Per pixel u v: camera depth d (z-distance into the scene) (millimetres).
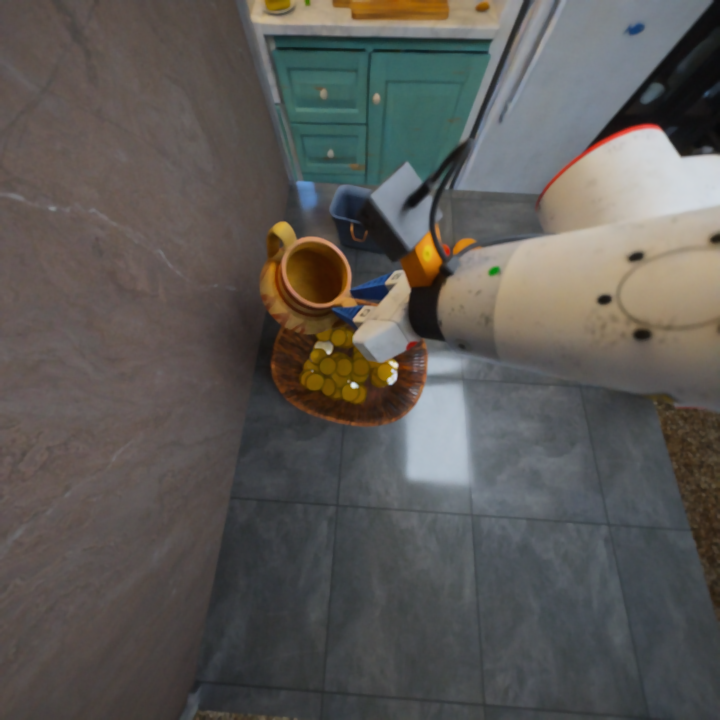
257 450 613
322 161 1289
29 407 219
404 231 138
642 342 82
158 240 342
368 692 482
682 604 526
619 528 567
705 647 505
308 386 615
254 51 555
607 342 89
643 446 620
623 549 555
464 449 616
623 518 573
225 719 975
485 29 822
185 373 410
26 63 204
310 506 577
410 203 139
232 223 523
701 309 70
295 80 975
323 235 811
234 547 553
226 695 480
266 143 663
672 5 736
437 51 1258
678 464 1260
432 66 924
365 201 133
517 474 600
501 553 551
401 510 576
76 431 256
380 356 206
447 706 477
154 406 352
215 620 514
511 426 633
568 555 551
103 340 278
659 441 624
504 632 511
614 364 92
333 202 675
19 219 205
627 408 648
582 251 97
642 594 531
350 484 591
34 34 208
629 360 87
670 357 78
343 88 993
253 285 637
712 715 475
